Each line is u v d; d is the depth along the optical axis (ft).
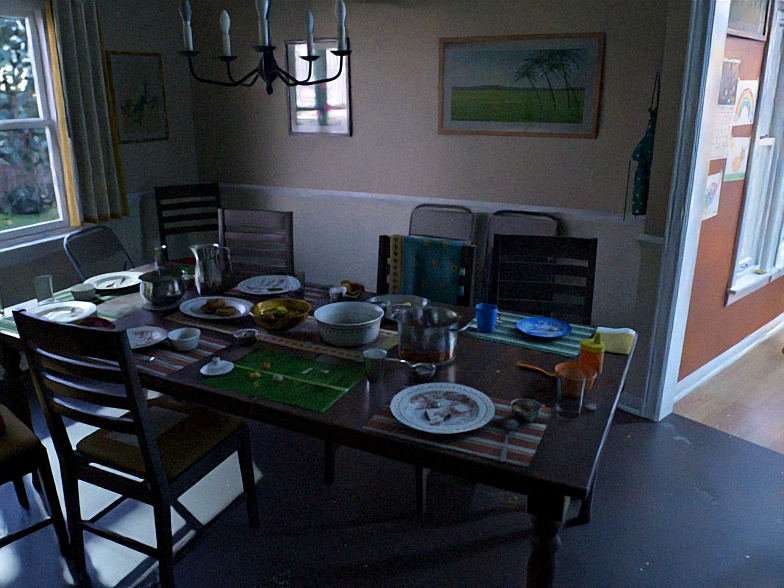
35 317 5.561
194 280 8.688
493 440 4.796
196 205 14.136
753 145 10.287
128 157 13.517
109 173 12.590
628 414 10.142
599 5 10.353
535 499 4.591
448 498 8.064
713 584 6.523
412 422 4.935
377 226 13.590
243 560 6.967
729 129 9.523
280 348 6.577
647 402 9.943
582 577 6.682
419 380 5.829
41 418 10.051
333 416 5.180
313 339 6.805
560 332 6.938
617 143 10.876
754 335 12.799
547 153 11.483
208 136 15.008
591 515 7.570
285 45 13.248
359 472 8.638
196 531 7.435
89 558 6.954
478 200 12.365
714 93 8.487
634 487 8.234
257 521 7.510
